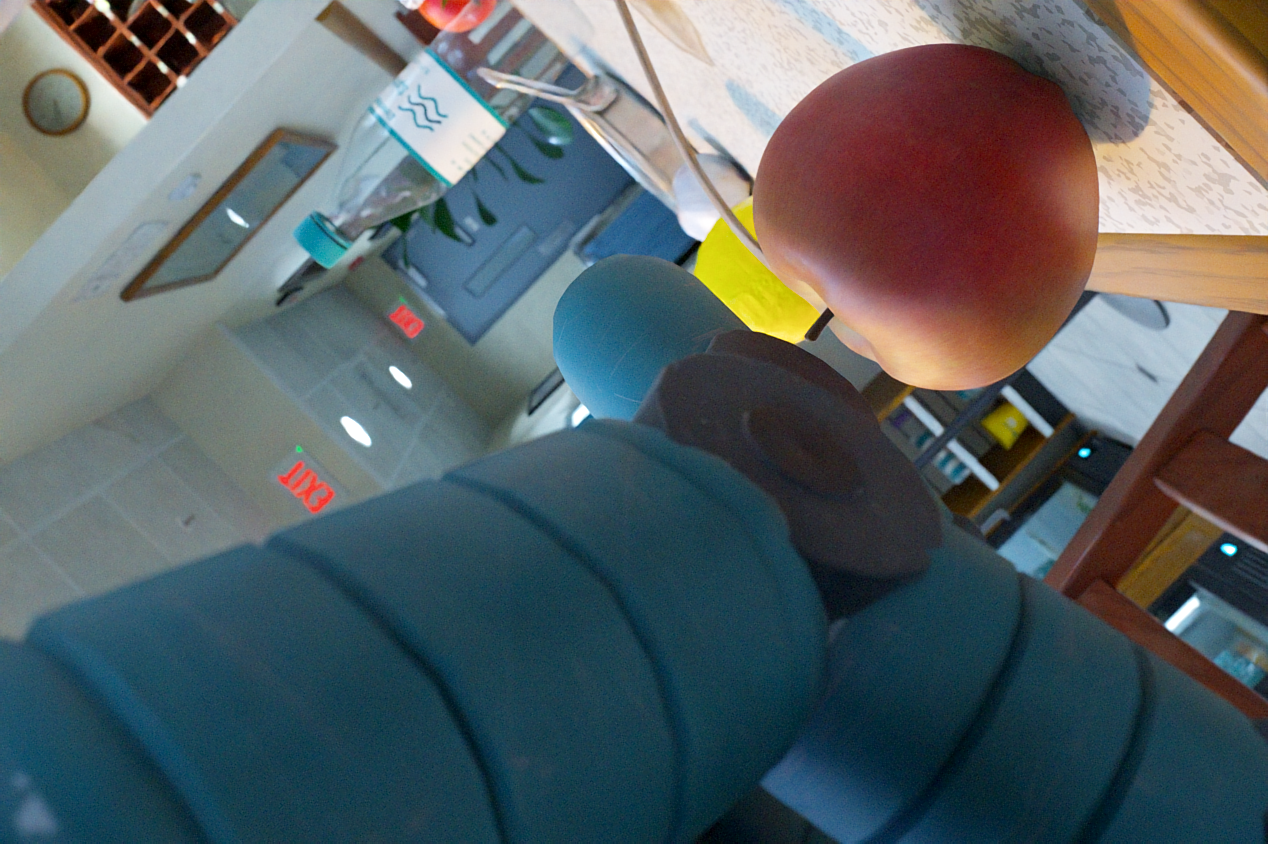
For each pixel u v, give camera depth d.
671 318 0.200
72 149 5.267
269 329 6.477
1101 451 4.494
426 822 0.058
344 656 0.063
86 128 5.260
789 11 0.339
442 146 0.652
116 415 4.885
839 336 0.253
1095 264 0.301
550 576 0.075
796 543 0.090
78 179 5.271
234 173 3.315
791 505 0.094
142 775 0.053
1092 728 0.088
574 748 0.067
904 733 0.090
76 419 4.333
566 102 0.755
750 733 0.081
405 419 7.349
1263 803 0.087
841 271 0.217
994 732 0.089
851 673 0.091
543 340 9.019
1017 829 0.087
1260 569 3.184
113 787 0.052
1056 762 0.087
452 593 0.070
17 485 3.855
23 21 5.253
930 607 0.093
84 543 3.893
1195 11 0.171
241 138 3.071
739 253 0.497
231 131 2.935
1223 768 0.088
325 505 5.235
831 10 0.308
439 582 0.071
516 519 0.079
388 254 9.034
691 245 8.131
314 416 5.333
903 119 0.214
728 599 0.082
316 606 0.066
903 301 0.212
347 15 2.913
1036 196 0.209
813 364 0.200
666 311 0.201
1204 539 3.605
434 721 0.062
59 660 0.060
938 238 0.207
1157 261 0.263
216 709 0.057
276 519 5.295
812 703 0.089
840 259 0.217
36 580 3.516
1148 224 0.252
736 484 0.092
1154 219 0.247
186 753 0.054
